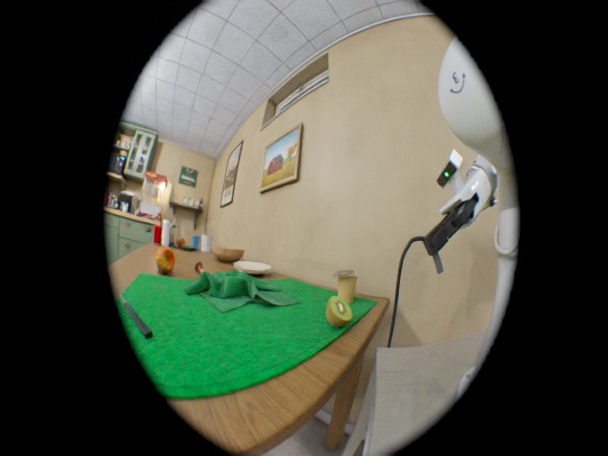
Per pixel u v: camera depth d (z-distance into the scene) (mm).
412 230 425
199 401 52
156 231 646
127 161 851
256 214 1068
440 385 75
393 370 144
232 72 992
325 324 258
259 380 107
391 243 469
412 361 148
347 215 598
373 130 556
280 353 162
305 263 707
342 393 334
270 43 791
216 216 1907
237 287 317
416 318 363
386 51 514
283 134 941
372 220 527
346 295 375
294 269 748
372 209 531
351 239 573
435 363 119
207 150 2275
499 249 53
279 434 55
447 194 348
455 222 156
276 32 701
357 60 641
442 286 325
